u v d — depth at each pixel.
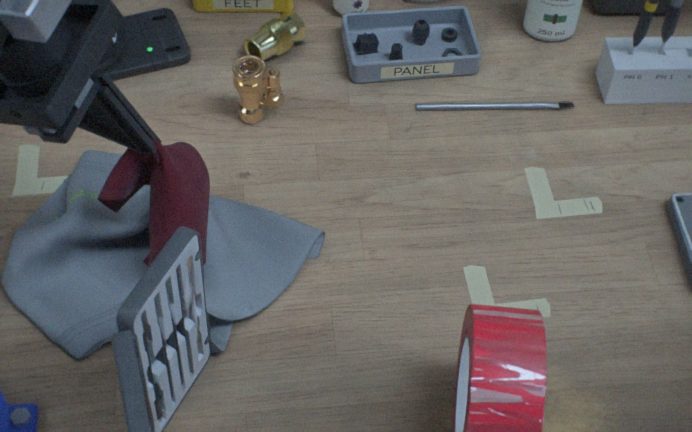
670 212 0.961
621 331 0.886
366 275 0.912
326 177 0.979
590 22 1.124
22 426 0.801
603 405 0.843
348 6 1.099
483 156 1.002
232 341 0.867
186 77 1.053
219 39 1.088
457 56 1.048
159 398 0.786
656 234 0.951
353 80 1.052
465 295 0.903
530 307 0.898
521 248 0.936
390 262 0.922
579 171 0.994
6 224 0.933
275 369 0.852
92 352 0.853
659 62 1.023
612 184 0.986
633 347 0.877
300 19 1.068
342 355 0.863
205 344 0.834
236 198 0.960
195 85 1.046
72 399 0.829
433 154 1.001
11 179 0.964
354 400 0.838
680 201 0.964
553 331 0.884
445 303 0.898
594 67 1.082
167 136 1.003
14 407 0.812
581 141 1.018
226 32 1.095
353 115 1.029
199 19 1.106
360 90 1.050
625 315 0.896
